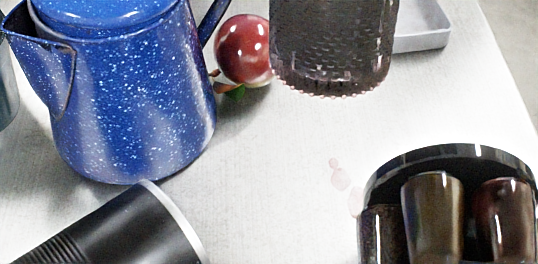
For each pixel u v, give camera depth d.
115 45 0.457
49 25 0.460
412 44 0.686
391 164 0.446
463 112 0.637
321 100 0.643
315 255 0.520
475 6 0.762
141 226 0.421
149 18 0.453
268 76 0.616
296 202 0.556
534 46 2.087
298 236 0.532
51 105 0.512
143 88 0.492
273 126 0.617
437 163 0.427
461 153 0.421
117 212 0.430
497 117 0.634
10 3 0.743
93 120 0.505
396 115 0.632
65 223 0.532
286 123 0.620
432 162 0.426
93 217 0.432
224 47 0.604
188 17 0.507
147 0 0.451
